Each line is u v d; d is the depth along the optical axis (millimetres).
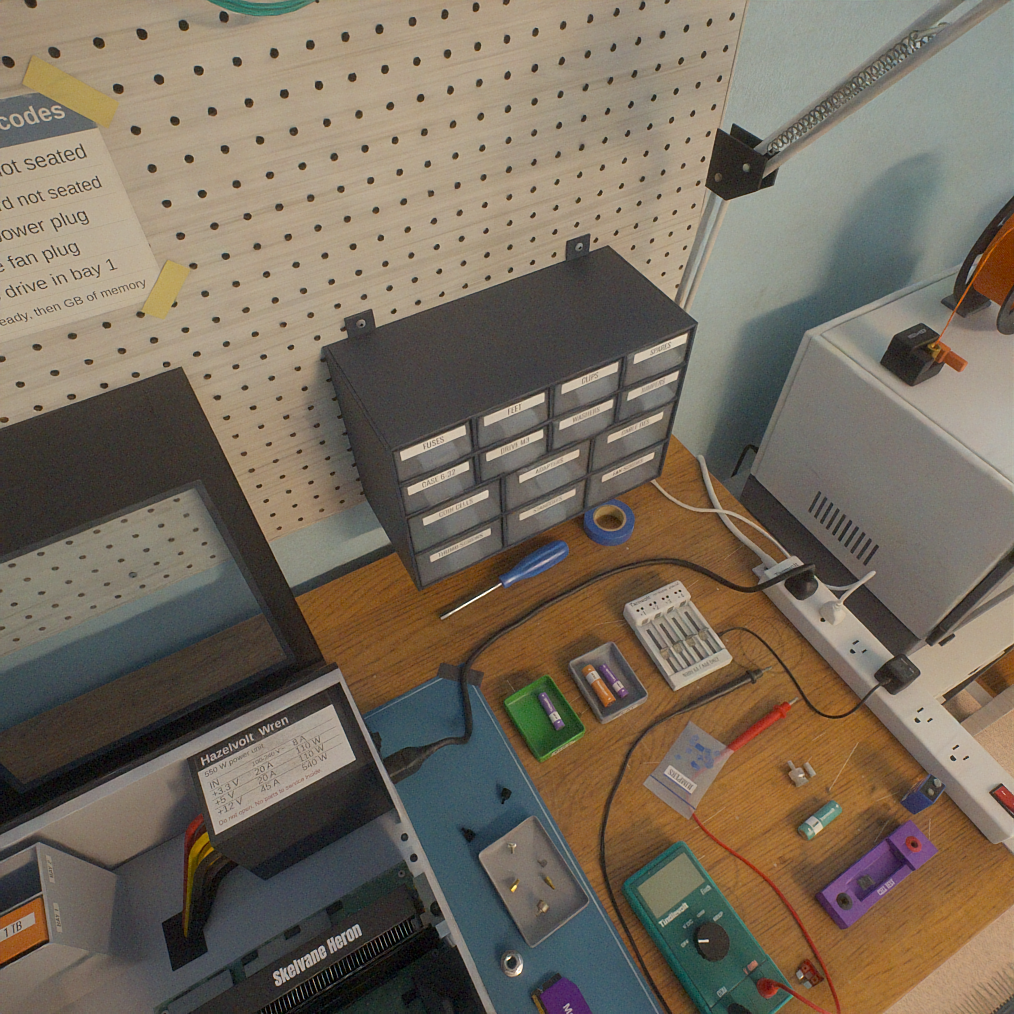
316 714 622
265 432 694
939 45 439
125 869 689
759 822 727
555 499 762
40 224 473
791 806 735
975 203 1107
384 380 626
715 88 673
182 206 511
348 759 598
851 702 801
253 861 623
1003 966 1330
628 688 814
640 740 777
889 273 1127
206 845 635
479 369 632
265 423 687
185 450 637
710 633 838
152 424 612
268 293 592
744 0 622
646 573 910
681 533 946
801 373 960
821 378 932
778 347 1117
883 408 863
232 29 452
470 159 598
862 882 685
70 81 428
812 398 961
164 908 668
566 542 941
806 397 970
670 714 797
